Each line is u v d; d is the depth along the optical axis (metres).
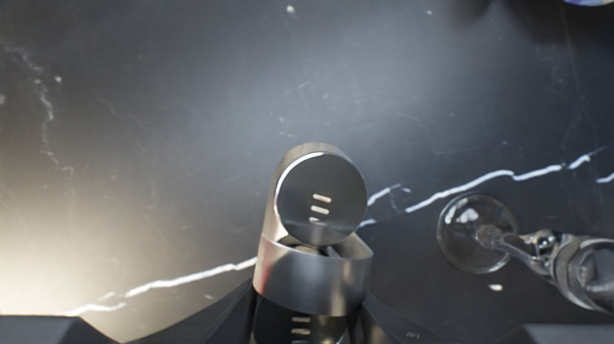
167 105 0.235
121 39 0.234
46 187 0.233
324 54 0.237
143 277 0.235
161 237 0.235
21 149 0.232
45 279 0.233
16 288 0.232
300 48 0.237
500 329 0.241
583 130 0.242
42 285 0.233
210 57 0.235
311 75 0.237
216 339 0.082
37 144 0.232
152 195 0.235
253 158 0.236
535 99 0.241
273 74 0.236
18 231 0.232
